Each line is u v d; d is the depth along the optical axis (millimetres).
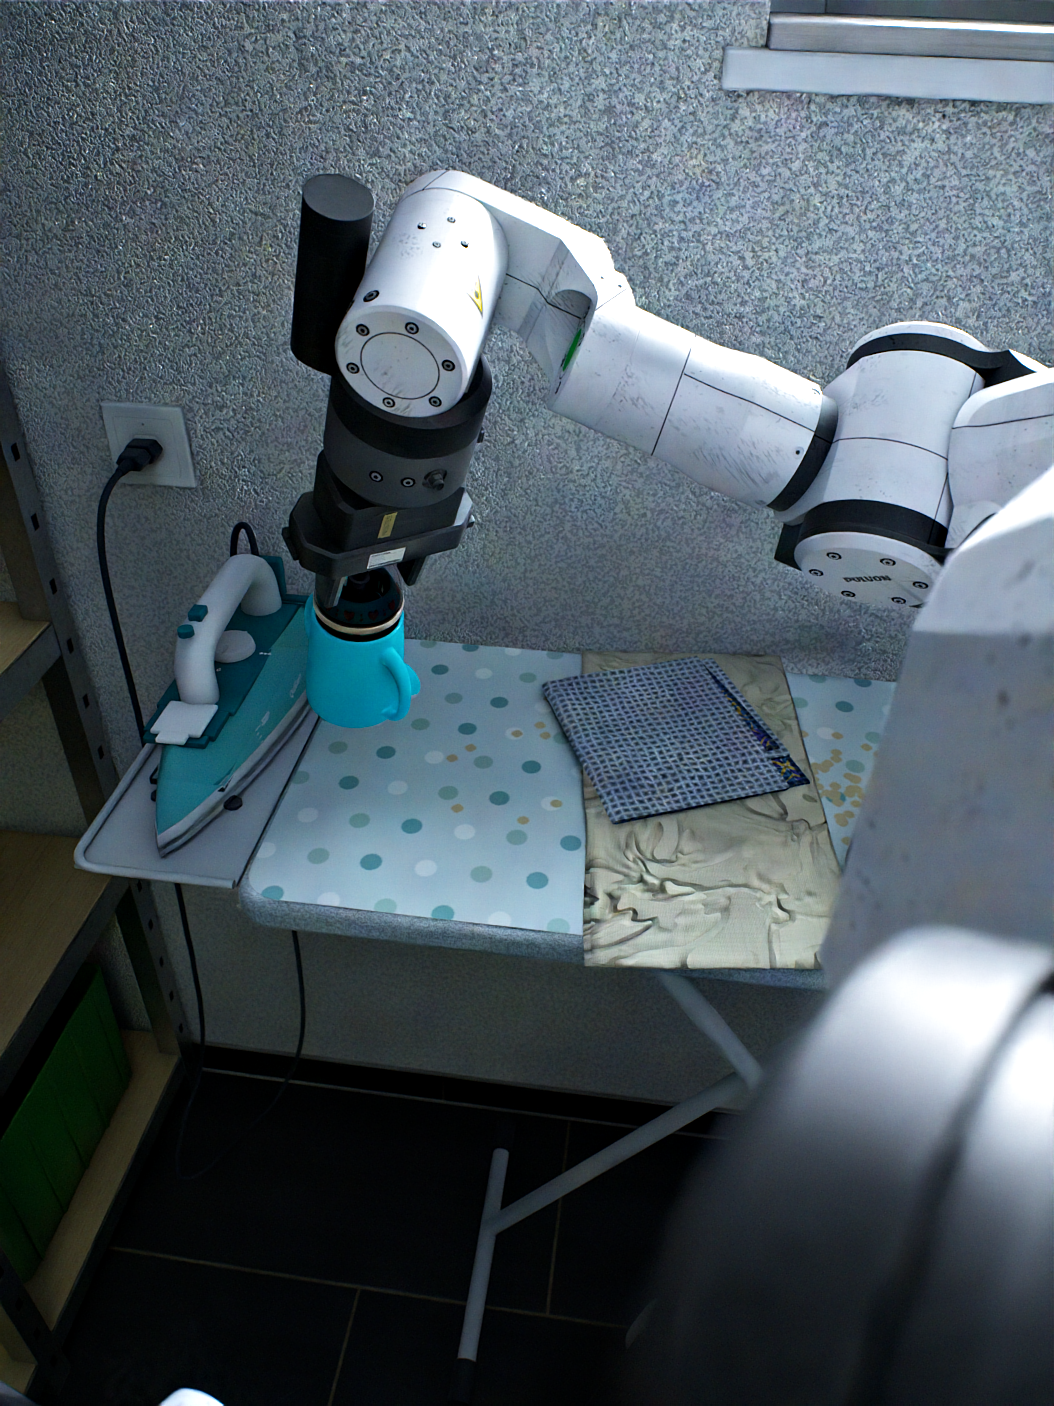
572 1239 1458
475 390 570
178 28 821
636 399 526
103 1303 1377
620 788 875
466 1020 1516
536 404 963
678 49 785
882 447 515
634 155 831
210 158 875
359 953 1460
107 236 925
